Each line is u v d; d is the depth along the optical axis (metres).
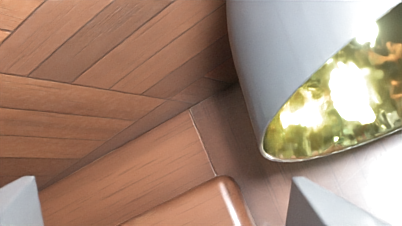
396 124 0.198
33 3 0.167
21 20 0.172
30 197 0.066
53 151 0.291
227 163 0.298
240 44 0.122
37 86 0.218
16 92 0.215
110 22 0.196
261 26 0.109
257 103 0.118
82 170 0.334
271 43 0.106
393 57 0.204
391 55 0.204
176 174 0.309
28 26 0.177
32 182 0.067
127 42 0.215
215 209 0.274
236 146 0.297
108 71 0.231
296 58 0.098
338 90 0.195
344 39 0.087
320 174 0.277
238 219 0.270
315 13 0.093
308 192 0.064
